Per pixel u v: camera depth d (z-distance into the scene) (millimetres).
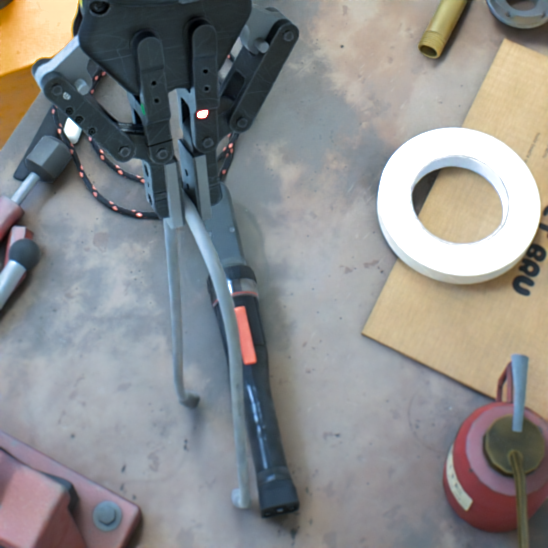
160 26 624
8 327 1062
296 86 1171
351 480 996
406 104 1160
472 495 923
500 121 1144
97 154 1140
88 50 617
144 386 1035
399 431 1014
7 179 1129
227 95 668
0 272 1086
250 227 1103
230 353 697
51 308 1069
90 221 1108
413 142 1115
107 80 1178
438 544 971
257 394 1000
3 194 1122
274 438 984
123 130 644
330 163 1132
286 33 645
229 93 670
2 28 1347
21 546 789
